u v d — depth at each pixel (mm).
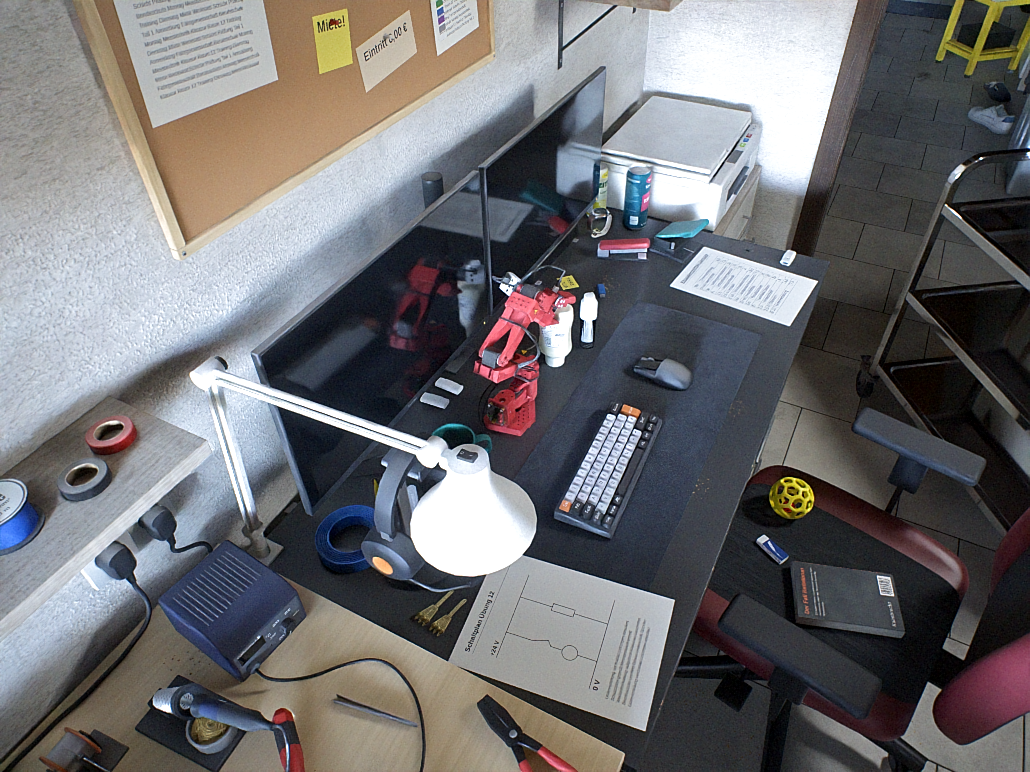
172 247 927
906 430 1510
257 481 1231
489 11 1407
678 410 1456
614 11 1983
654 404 1470
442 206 1163
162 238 918
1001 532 1913
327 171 1153
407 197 1372
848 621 1368
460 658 1081
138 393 957
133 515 792
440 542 781
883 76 4761
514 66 1584
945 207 1994
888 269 3115
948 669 1378
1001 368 1940
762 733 1707
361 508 1260
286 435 985
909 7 5831
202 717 930
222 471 1147
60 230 798
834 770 1644
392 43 1185
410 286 1150
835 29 2029
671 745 1690
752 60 2179
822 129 2204
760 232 2502
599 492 1267
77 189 801
